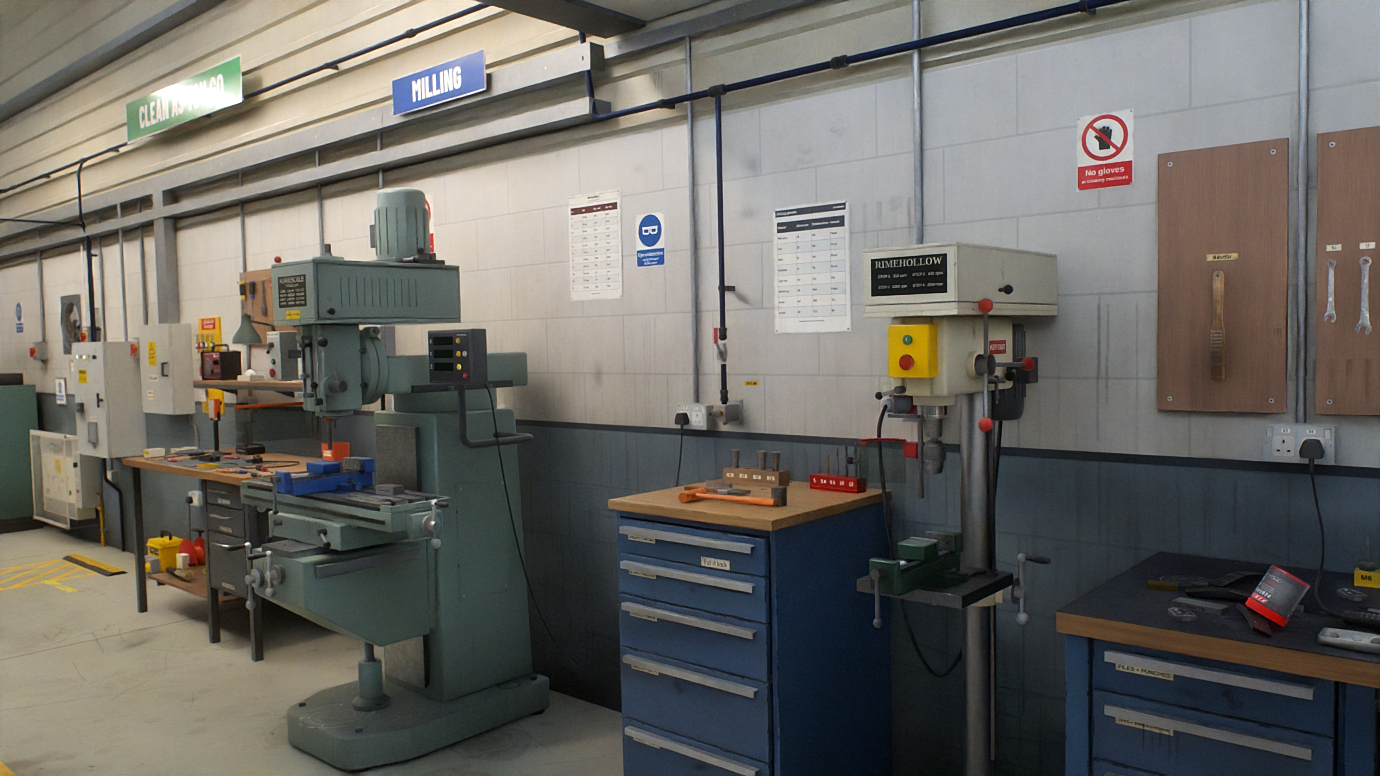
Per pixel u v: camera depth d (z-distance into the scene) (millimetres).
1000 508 2878
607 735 3744
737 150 3434
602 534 3984
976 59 2880
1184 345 2507
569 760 3528
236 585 4798
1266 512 2428
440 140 4399
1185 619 1962
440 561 3728
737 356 3484
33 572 6734
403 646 3852
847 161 3149
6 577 6599
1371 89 2242
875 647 3032
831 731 2857
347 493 3492
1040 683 2828
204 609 5683
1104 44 2617
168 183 6352
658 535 2860
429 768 3485
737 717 2732
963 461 2612
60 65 7770
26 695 4308
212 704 4156
